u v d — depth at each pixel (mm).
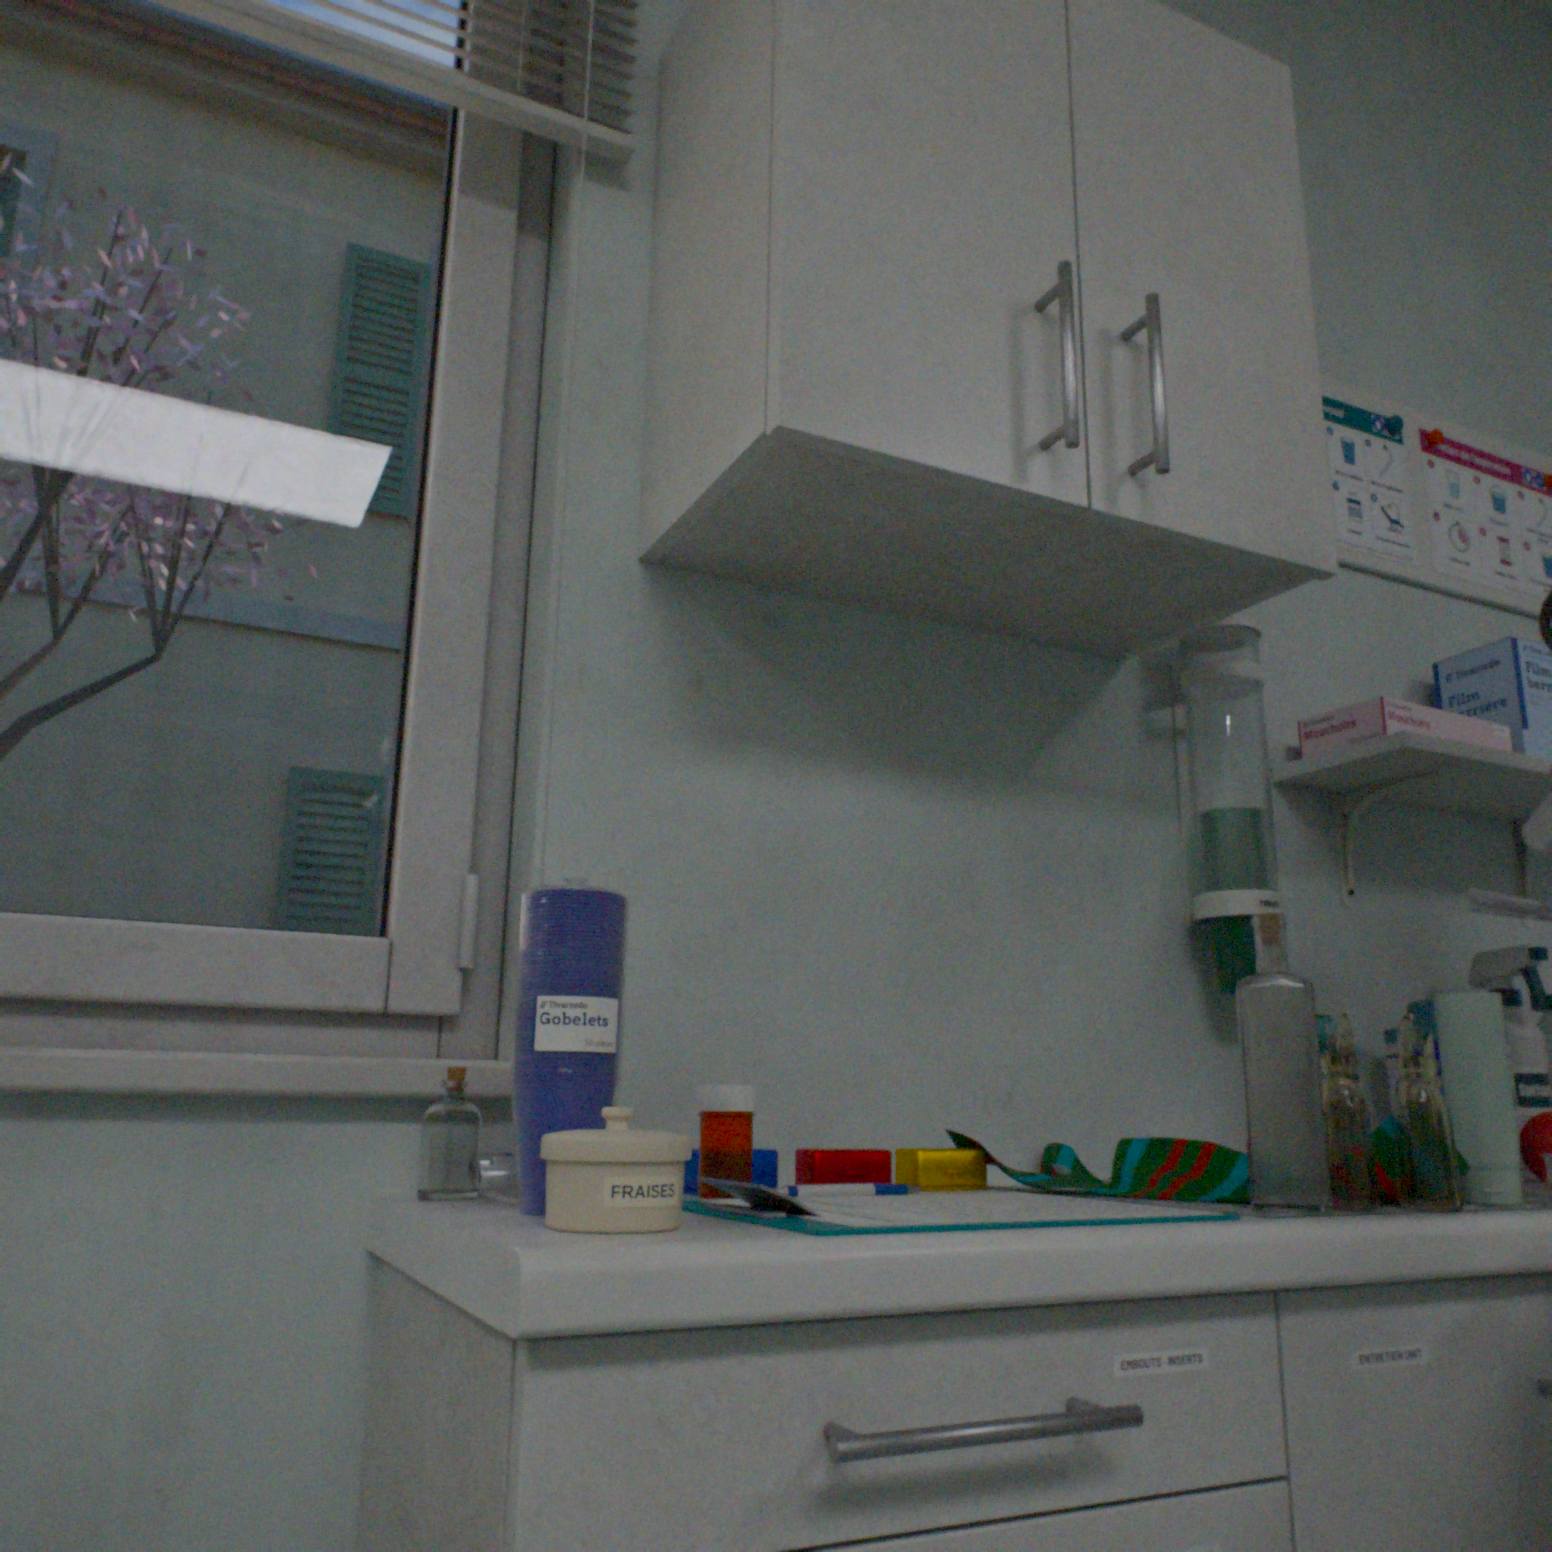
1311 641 1593
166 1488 887
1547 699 1548
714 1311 649
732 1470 662
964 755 1320
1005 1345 747
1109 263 1142
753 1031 1152
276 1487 916
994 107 1118
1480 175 1991
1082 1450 755
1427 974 1561
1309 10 1877
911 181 1056
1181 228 1196
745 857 1185
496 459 1215
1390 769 1446
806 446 976
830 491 1059
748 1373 676
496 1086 1013
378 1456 894
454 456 1197
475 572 1182
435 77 1162
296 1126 971
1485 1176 1020
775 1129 1142
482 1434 673
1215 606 1288
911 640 1320
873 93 1058
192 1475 895
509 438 1250
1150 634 1366
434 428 1206
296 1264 951
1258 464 1175
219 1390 913
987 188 1094
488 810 1164
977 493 1059
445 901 1108
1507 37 2116
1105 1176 1289
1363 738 1420
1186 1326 806
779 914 1188
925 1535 703
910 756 1290
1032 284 1094
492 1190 950
